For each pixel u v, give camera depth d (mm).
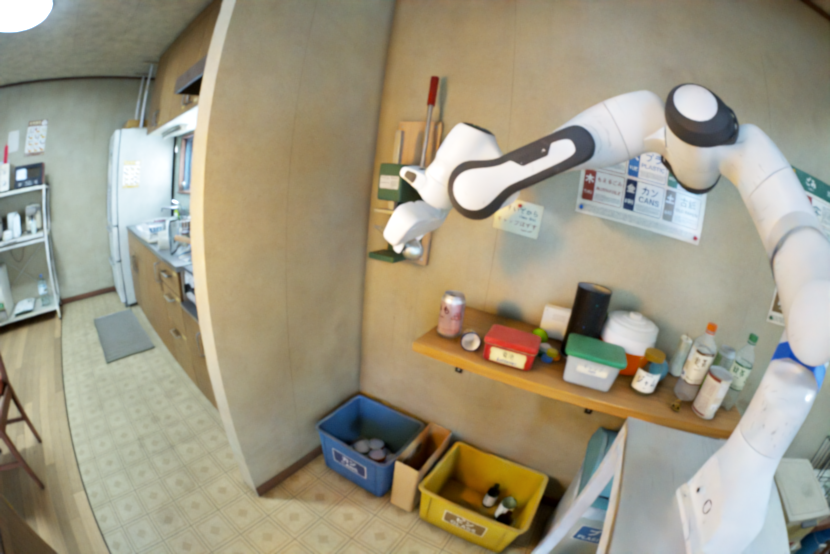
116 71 1668
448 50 948
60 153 1521
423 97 1039
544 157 431
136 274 1980
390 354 1335
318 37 782
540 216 922
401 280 1234
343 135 1018
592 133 403
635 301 805
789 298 165
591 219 841
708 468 254
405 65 1045
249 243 816
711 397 461
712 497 207
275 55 689
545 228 923
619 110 378
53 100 1210
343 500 1057
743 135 230
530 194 926
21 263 1316
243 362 869
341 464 1154
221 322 780
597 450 711
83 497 521
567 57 754
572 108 795
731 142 234
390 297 1277
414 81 1042
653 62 609
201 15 1239
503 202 486
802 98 278
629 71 663
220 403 869
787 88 314
